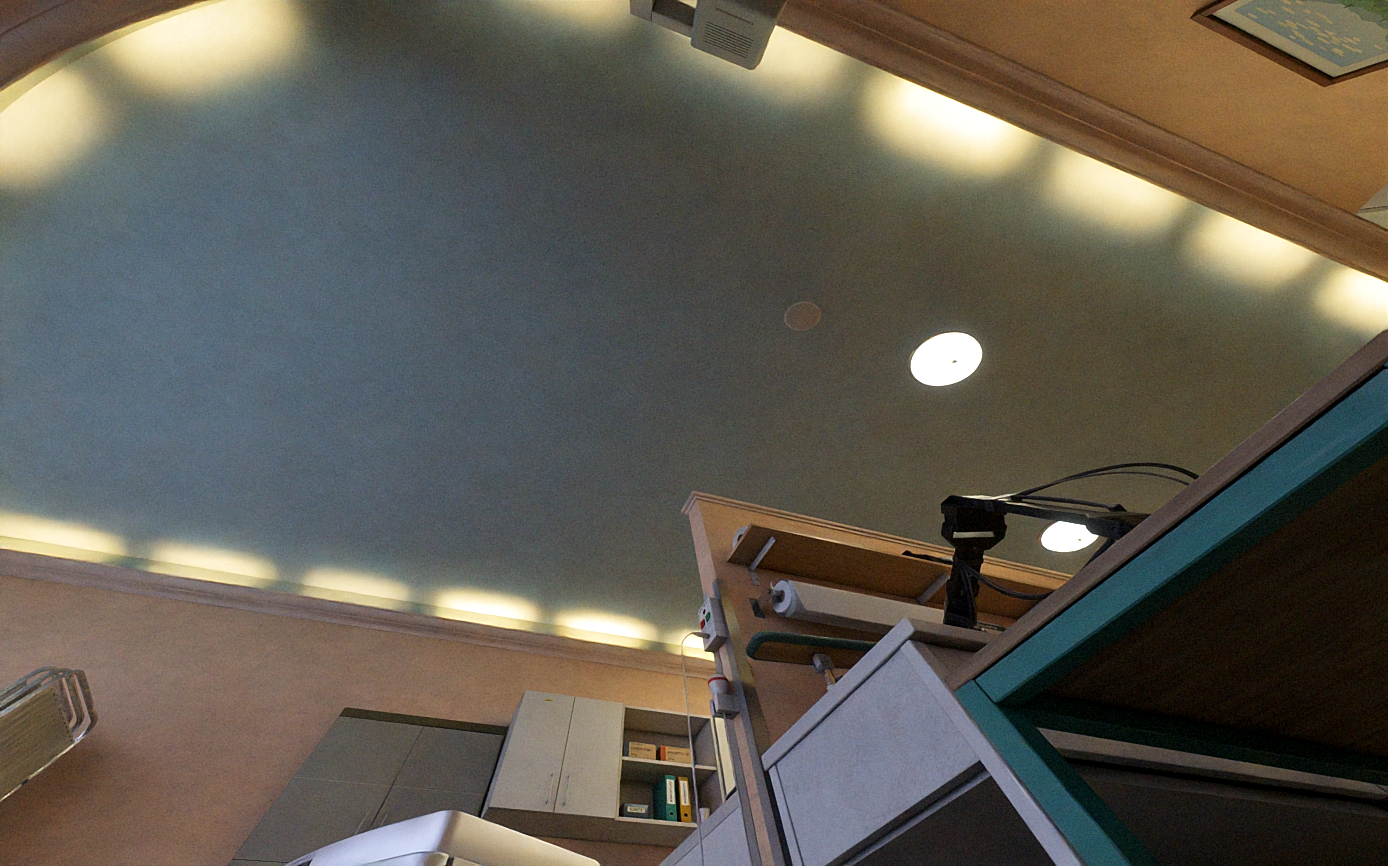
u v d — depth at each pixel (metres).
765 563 1.380
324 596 3.119
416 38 1.765
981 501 0.761
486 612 3.372
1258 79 1.406
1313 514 0.324
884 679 0.602
